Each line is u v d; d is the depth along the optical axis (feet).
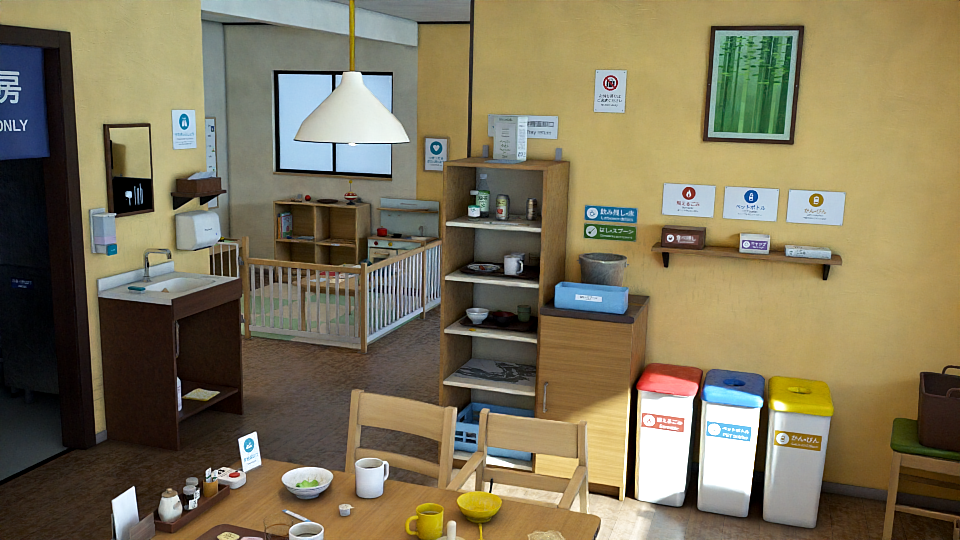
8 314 16.455
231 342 16.533
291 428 16.136
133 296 14.705
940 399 11.795
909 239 12.985
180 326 16.845
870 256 13.197
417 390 18.415
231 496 8.003
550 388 13.488
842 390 13.663
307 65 28.216
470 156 14.921
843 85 12.908
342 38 27.667
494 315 14.082
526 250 14.844
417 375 19.416
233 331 16.475
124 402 15.165
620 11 13.734
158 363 14.783
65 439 15.020
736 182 13.627
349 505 7.726
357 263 27.771
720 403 12.807
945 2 12.310
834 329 13.543
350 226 28.647
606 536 12.390
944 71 12.461
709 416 12.898
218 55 28.803
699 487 13.200
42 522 12.399
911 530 12.787
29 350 16.444
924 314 13.098
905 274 13.086
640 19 13.659
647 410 13.187
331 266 20.834
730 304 13.980
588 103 14.142
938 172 12.709
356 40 27.528
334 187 28.670
